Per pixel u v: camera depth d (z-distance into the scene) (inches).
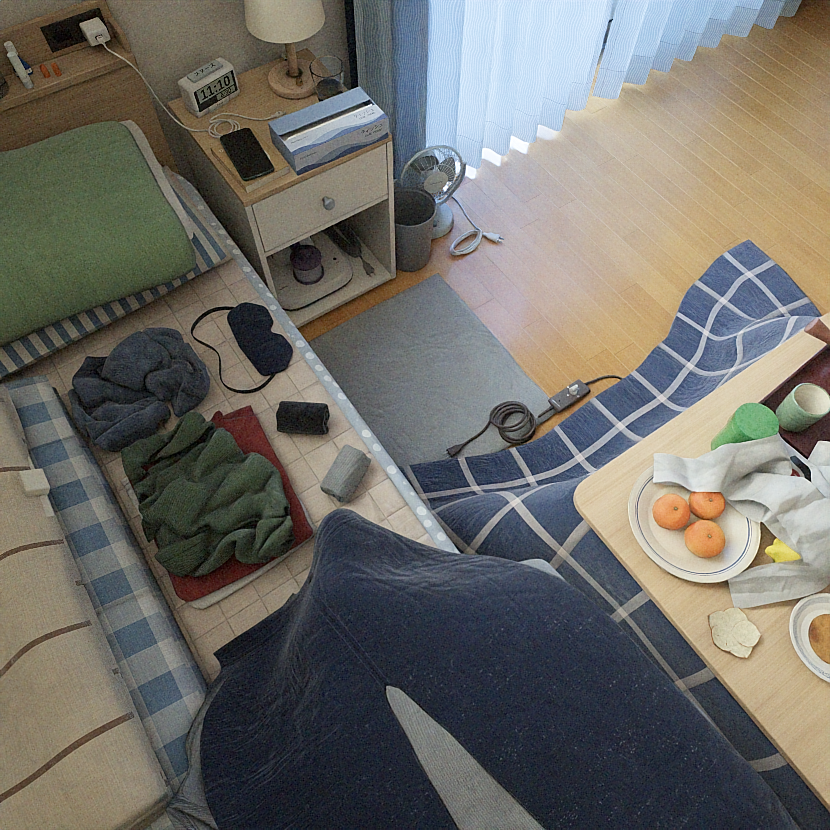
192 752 32.66
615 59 83.79
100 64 51.61
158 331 48.01
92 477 40.72
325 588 36.37
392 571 37.84
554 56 77.46
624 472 46.97
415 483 60.51
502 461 62.42
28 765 29.87
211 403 47.72
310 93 59.23
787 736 38.99
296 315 70.57
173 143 64.43
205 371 46.51
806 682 40.41
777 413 48.06
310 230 60.30
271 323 50.70
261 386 48.03
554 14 69.89
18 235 43.67
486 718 32.33
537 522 48.55
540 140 85.73
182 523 39.29
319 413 44.95
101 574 37.34
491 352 69.66
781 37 96.28
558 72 78.70
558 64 77.93
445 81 69.47
